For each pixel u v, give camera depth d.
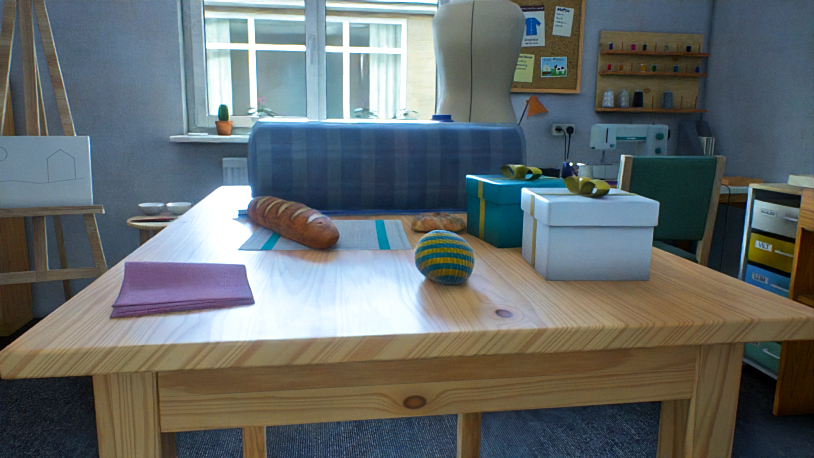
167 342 0.521
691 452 0.690
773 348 2.343
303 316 0.593
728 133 3.233
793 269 2.073
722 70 3.273
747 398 2.295
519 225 0.916
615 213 0.719
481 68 2.153
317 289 0.686
